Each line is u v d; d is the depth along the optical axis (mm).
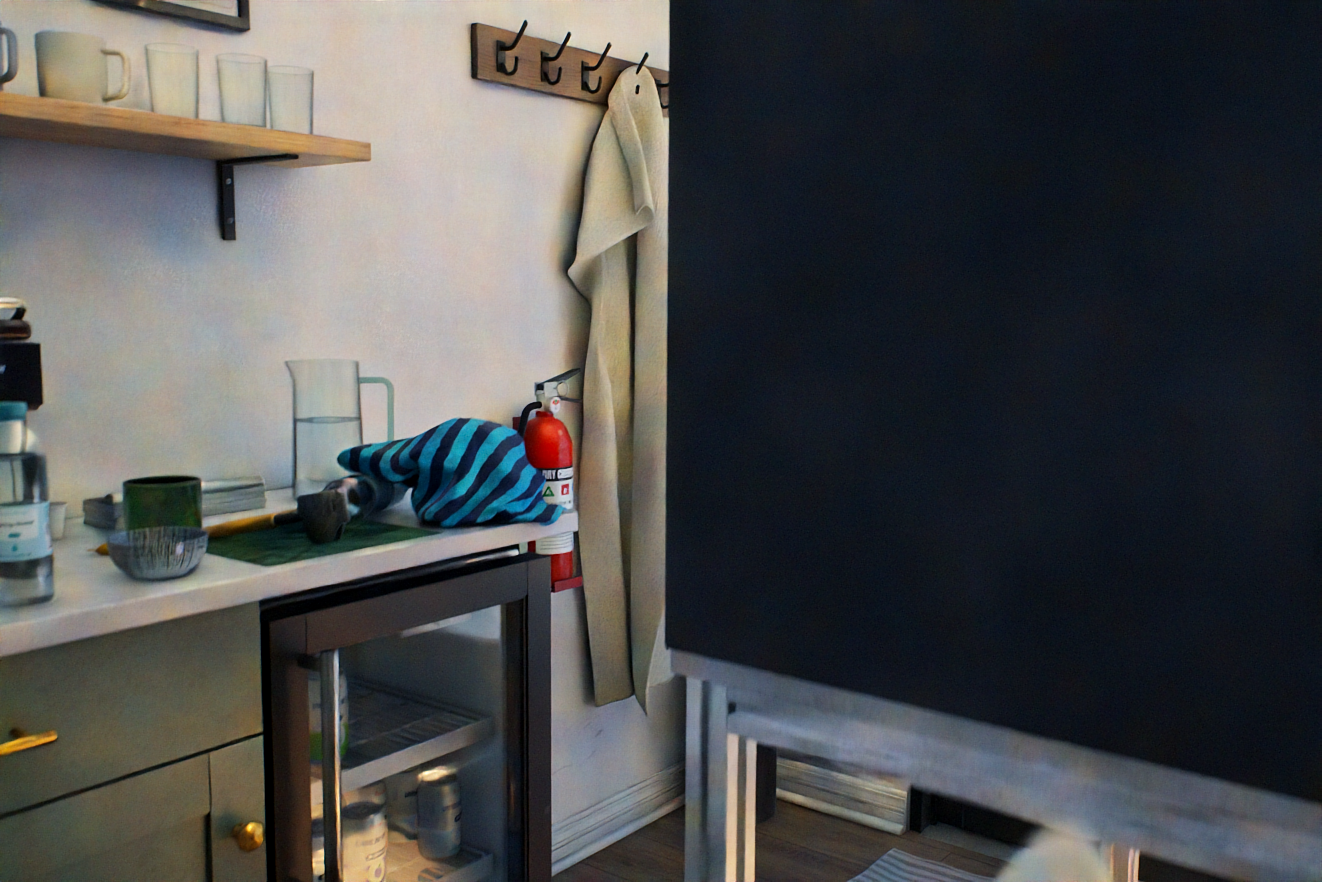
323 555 1482
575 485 2589
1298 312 705
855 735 939
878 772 927
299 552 1499
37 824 1226
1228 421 734
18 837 1212
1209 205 730
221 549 1515
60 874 1257
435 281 2237
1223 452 737
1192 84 731
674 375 999
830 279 898
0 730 1190
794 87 904
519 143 2381
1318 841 738
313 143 1771
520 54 2341
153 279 1807
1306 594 715
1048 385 801
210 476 1905
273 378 1981
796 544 938
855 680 915
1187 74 732
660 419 2544
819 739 961
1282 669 727
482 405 2355
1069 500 799
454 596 1650
